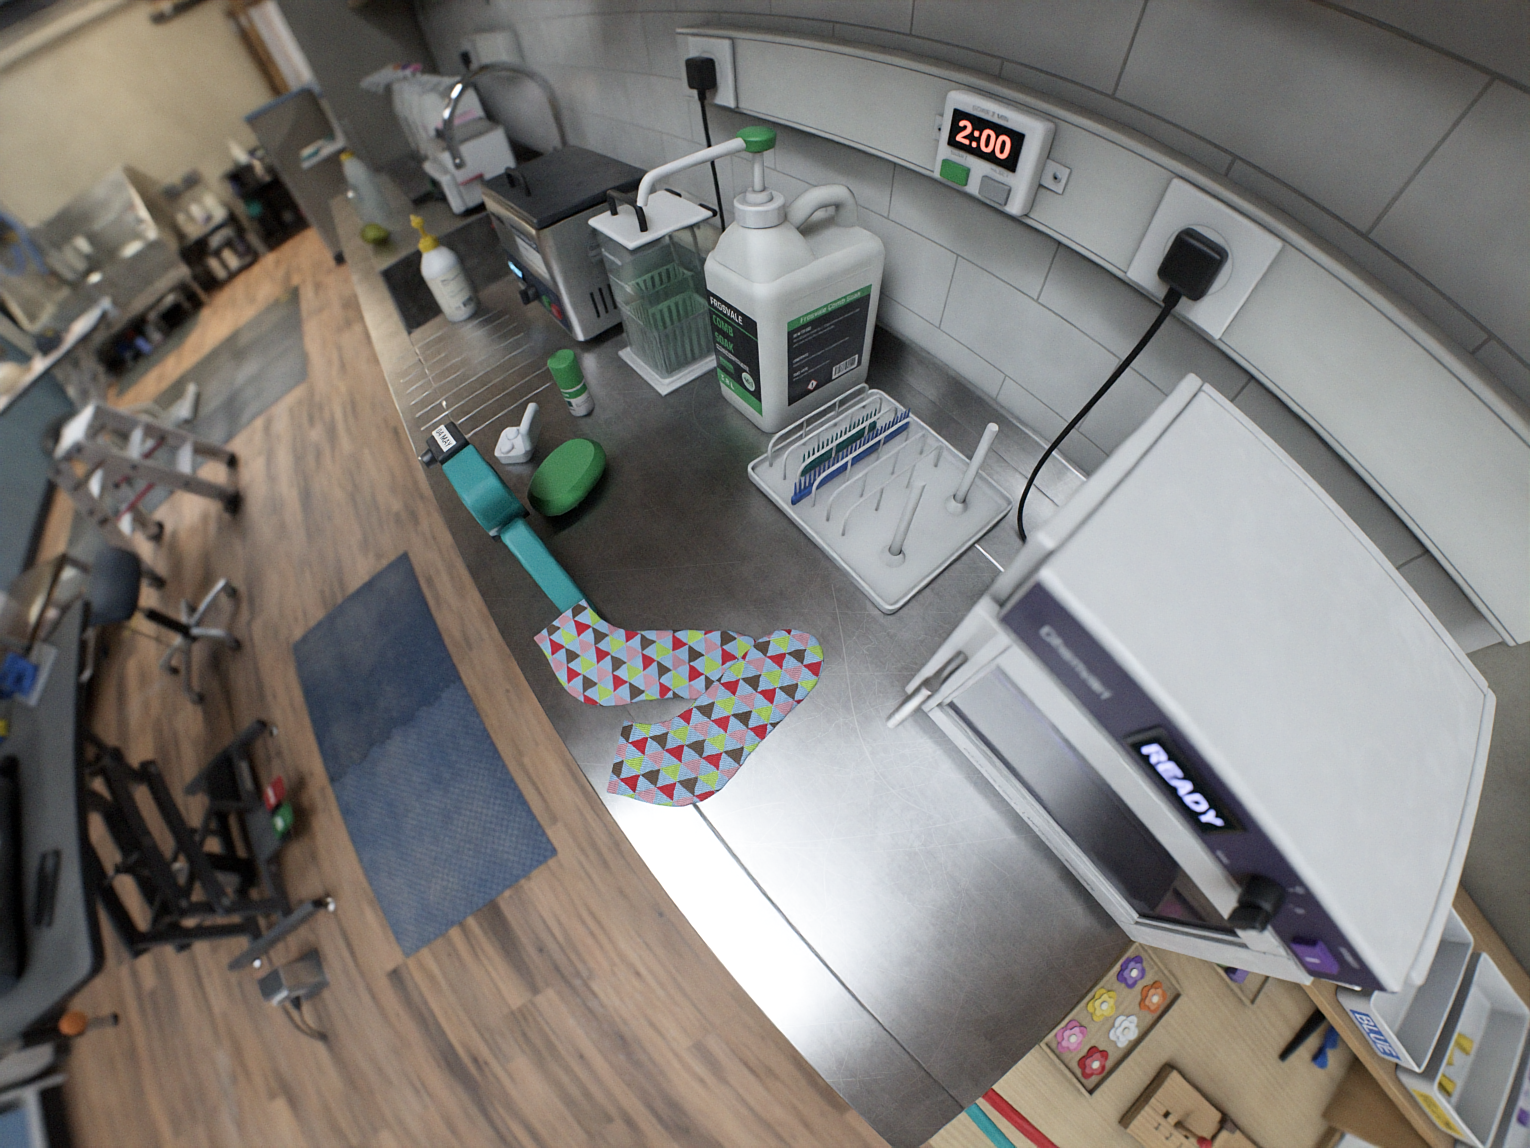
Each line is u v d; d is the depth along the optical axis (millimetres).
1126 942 356
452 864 1180
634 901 1159
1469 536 171
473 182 926
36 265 1862
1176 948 281
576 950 1102
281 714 1370
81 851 487
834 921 387
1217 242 222
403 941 1079
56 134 1492
